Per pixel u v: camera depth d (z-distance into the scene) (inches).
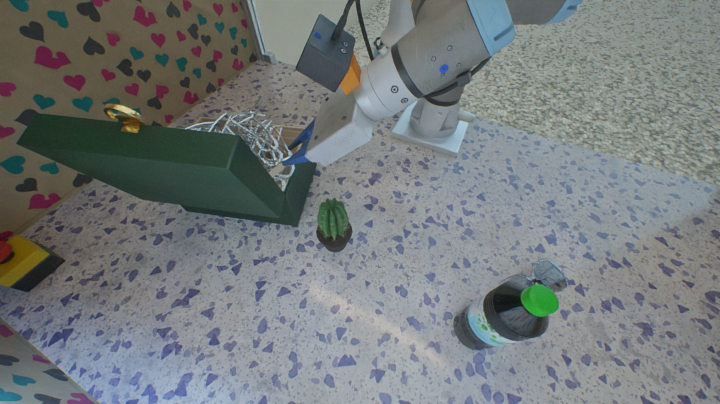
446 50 9.19
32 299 18.16
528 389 15.37
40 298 18.20
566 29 114.97
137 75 24.25
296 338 16.85
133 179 13.74
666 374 15.81
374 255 20.09
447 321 17.45
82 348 16.49
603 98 86.18
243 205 15.41
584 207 22.67
